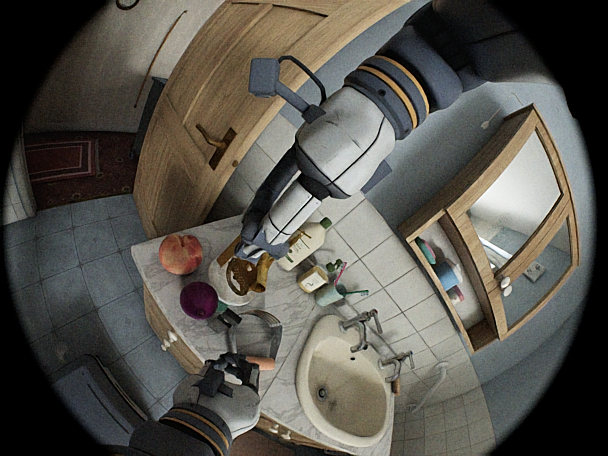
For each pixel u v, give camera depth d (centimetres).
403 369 57.1
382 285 53.8
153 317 44.5
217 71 43.3
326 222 47.0
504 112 22.1
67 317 24.8
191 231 38.6
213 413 7.1
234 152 44.6
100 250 59.7
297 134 9.8
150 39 57.4
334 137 7.3
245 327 32.5
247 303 37.4
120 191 89.7
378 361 51.3
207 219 80.1
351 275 57.5
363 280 56.2
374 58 6.2
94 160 74.3
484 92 23.8
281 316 41.6
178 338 34.9
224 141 44.8
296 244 51.1
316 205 9.7
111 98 74.0
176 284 27.7
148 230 88.4
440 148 37.4
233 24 35.8
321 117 8.0
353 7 20.4
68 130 49.3
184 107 51.8
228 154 45.6
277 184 14.1
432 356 50.0
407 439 39.8
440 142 36.9
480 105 26.4
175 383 50.7
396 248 49.4
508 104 19.9
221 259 30.9
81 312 33.5
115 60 47.4
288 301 47.1
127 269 70.3
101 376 19.5
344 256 57.0
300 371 31.4
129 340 48.3
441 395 49.9
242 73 39.6
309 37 28.1
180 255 25.9
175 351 48.4
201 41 43.8
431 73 5.1
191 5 50.8
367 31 32.9
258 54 36.0
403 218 47.2
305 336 41.7
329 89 45.5
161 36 62.7
